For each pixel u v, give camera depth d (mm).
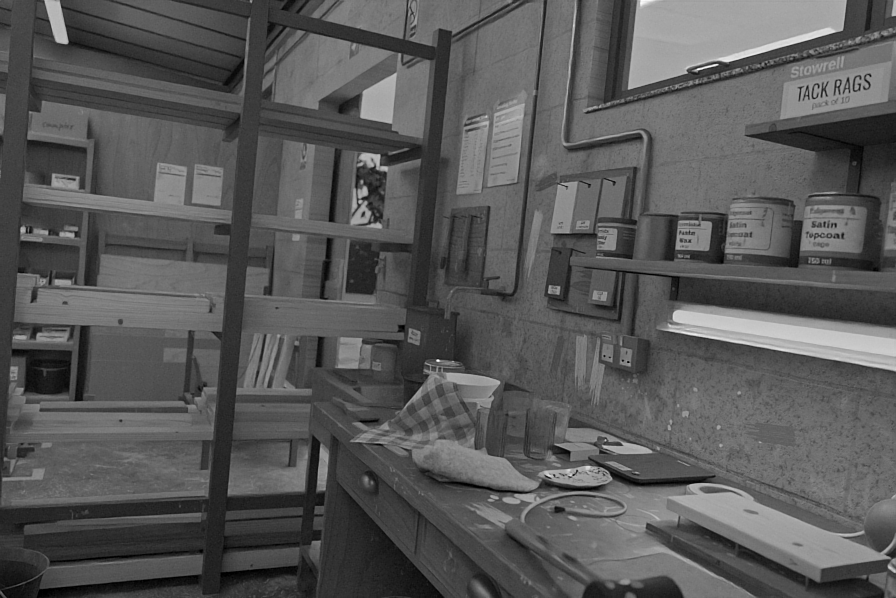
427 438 1603
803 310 1405
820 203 1096
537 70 2313
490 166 2606
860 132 1211
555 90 2259
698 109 1697
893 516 1109
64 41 7382
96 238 5351
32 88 2471
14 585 2092
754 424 1489
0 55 2377
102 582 2546
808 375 1385
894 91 1119
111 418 2620
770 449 1451
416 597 2023
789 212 1206
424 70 3245
